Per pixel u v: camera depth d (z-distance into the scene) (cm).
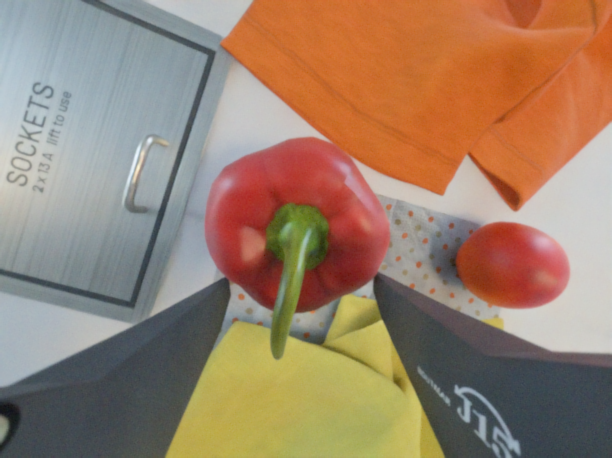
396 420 12.3
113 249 13.8
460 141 15.1
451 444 5.9
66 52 12.7
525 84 13.2
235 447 15.4
